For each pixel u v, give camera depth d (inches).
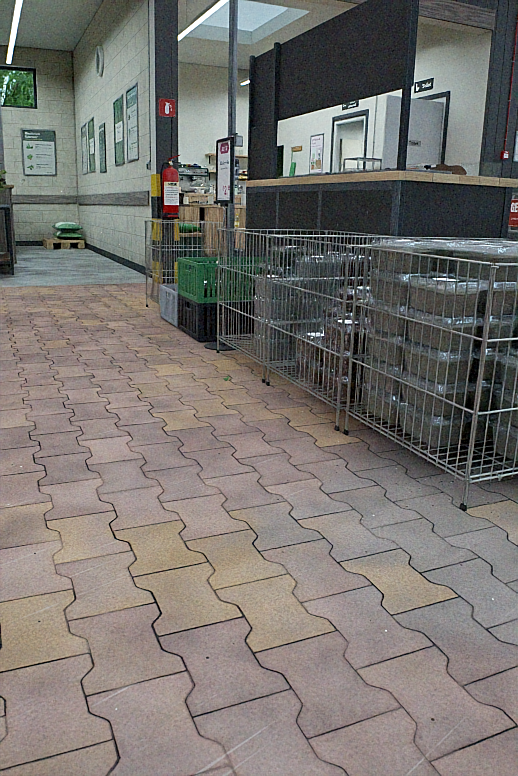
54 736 34.15
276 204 152.71
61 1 298.57
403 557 53.50
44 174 412.89
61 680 38.37
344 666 40.38
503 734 35.02
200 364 116.73
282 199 149.49
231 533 56.80
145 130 239.97
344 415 90.13
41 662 39.84
